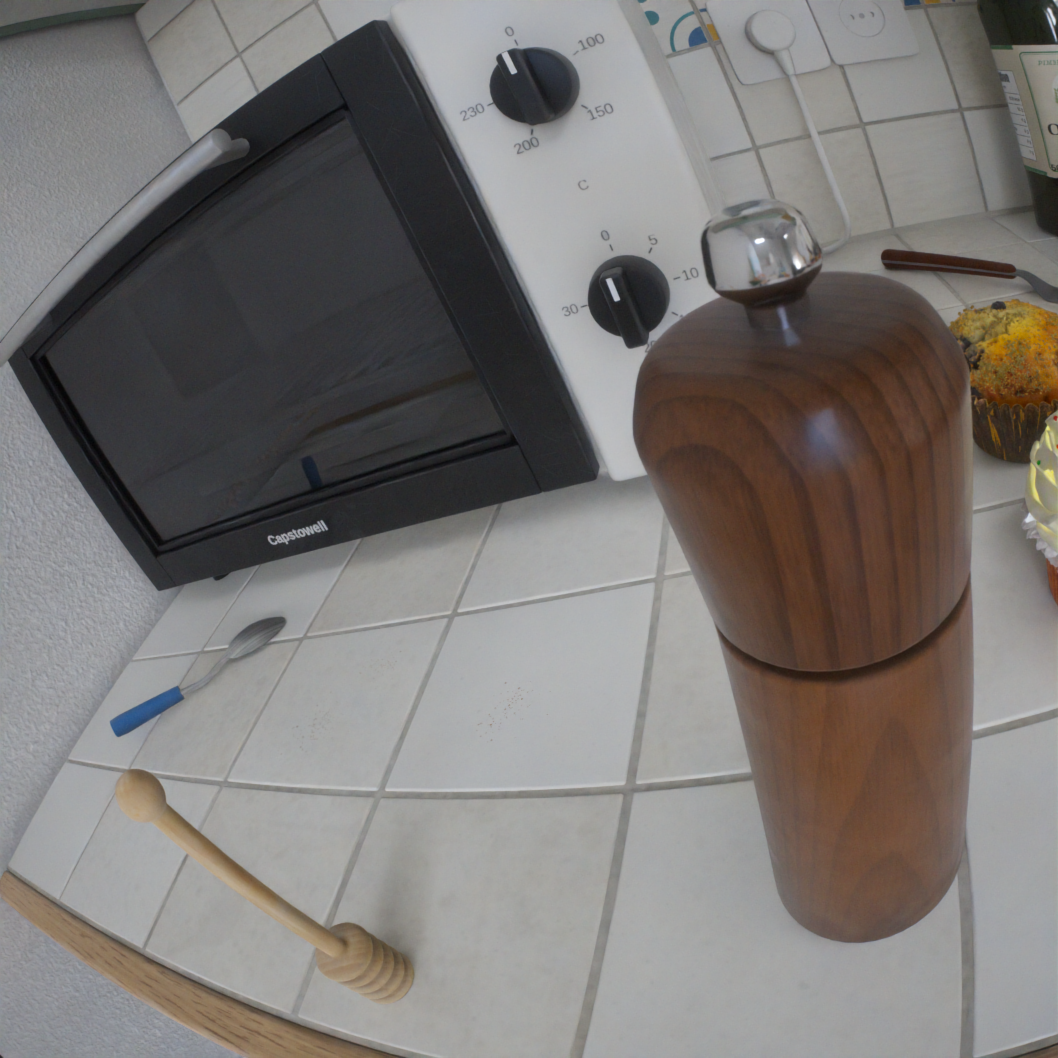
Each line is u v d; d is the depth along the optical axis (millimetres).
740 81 449
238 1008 175
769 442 65
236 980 186
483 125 229
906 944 125
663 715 224
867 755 88
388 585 367
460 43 208
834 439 62
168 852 255
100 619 432
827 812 100
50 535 402
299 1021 168
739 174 508
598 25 196
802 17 397
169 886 237
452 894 195
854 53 405
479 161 239
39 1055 237
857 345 63
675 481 75
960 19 355
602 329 274
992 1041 91
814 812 102
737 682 99
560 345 283
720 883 165
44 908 244
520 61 191
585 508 348
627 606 276
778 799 109
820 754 92
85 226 447
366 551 411
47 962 288
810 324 71
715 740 206
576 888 182
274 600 412
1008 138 410
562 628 282
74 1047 268
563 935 170
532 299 273
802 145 477
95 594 432
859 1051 107
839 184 490
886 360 61
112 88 461
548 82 203
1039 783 138
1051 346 201
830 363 63
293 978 182
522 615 299
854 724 85
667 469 75
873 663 82
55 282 253
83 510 434
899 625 75
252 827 252
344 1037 159
